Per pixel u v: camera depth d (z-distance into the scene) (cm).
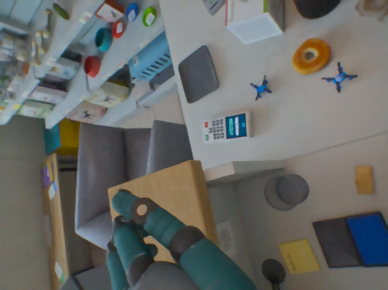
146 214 14.3
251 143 68.9
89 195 138.6
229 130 70.5
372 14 51.7
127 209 15.0
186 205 41.0
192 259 11.7
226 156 74.0
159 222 13.7
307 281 58.7
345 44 54.7
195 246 12.2
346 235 53.6
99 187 139.3
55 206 224.8
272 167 54.2
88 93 172.0
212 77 77.2
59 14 113.3
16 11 133.8
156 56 148.6
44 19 124.7
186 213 41.0
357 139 52.9
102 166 140.5
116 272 14.4
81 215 139.9
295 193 60.7
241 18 58.2
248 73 69.8
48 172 233.2
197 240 12.7
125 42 141.5
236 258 58.4
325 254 56.1
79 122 263.8
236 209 70.4
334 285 55.1
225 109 74.5
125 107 212.8
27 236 228.5
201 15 81.1
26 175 242.5
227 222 58.3
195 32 82.6
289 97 62.4
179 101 188.4
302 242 58.5
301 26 60.8
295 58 59.0
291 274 61.1
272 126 65.1
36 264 227.6
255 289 11.1
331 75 56.3
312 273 58.1
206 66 78.8
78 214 140.5
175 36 88.6
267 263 64.8
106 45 149.9
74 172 281.2
